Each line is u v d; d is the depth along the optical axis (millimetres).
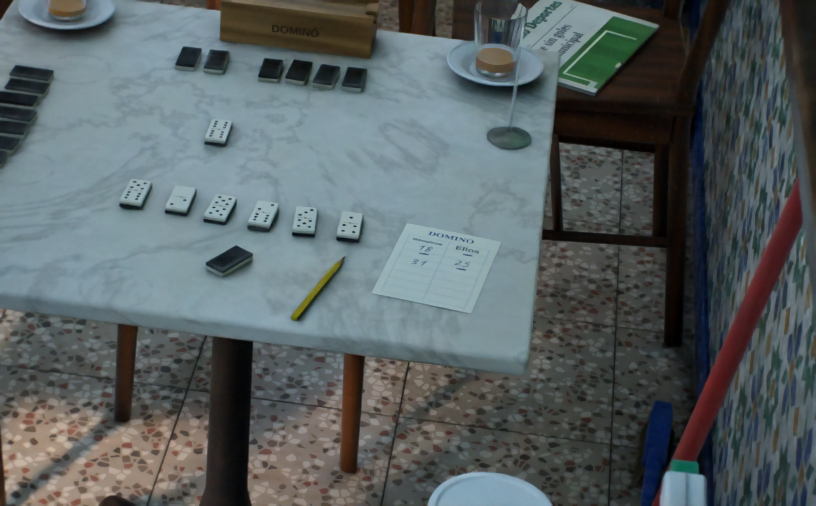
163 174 2243
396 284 2091
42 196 2183
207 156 2285
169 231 2144
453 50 2521
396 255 2138
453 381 3224
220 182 2238
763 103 2910
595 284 3500
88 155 2265
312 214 2178
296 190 2237
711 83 3786
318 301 2054
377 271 2110
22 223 2134
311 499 2948
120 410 3054
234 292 2056
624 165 3864
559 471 3050
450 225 2200
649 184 3810
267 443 3051
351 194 2239
